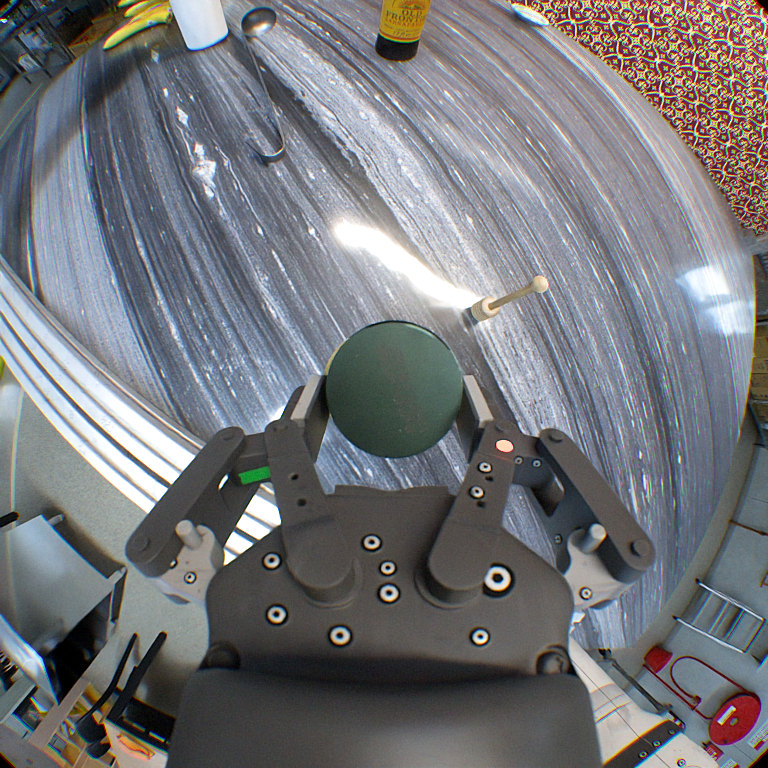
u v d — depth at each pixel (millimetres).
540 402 311
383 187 287
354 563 59
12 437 919
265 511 240
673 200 352
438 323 296
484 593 51
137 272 256
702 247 365
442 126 294
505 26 307
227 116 261
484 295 301
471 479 74
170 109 248
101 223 245
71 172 229
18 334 195
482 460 80
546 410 313
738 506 1639
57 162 220
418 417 125
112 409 220
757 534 1238
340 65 276
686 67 189
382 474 292
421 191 292
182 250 263
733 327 383
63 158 222
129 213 251
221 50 250
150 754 335
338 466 287
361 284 286
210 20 192
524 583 52
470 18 298
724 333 375
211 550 66
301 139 274
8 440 911
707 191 381
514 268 305
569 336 315
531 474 96
